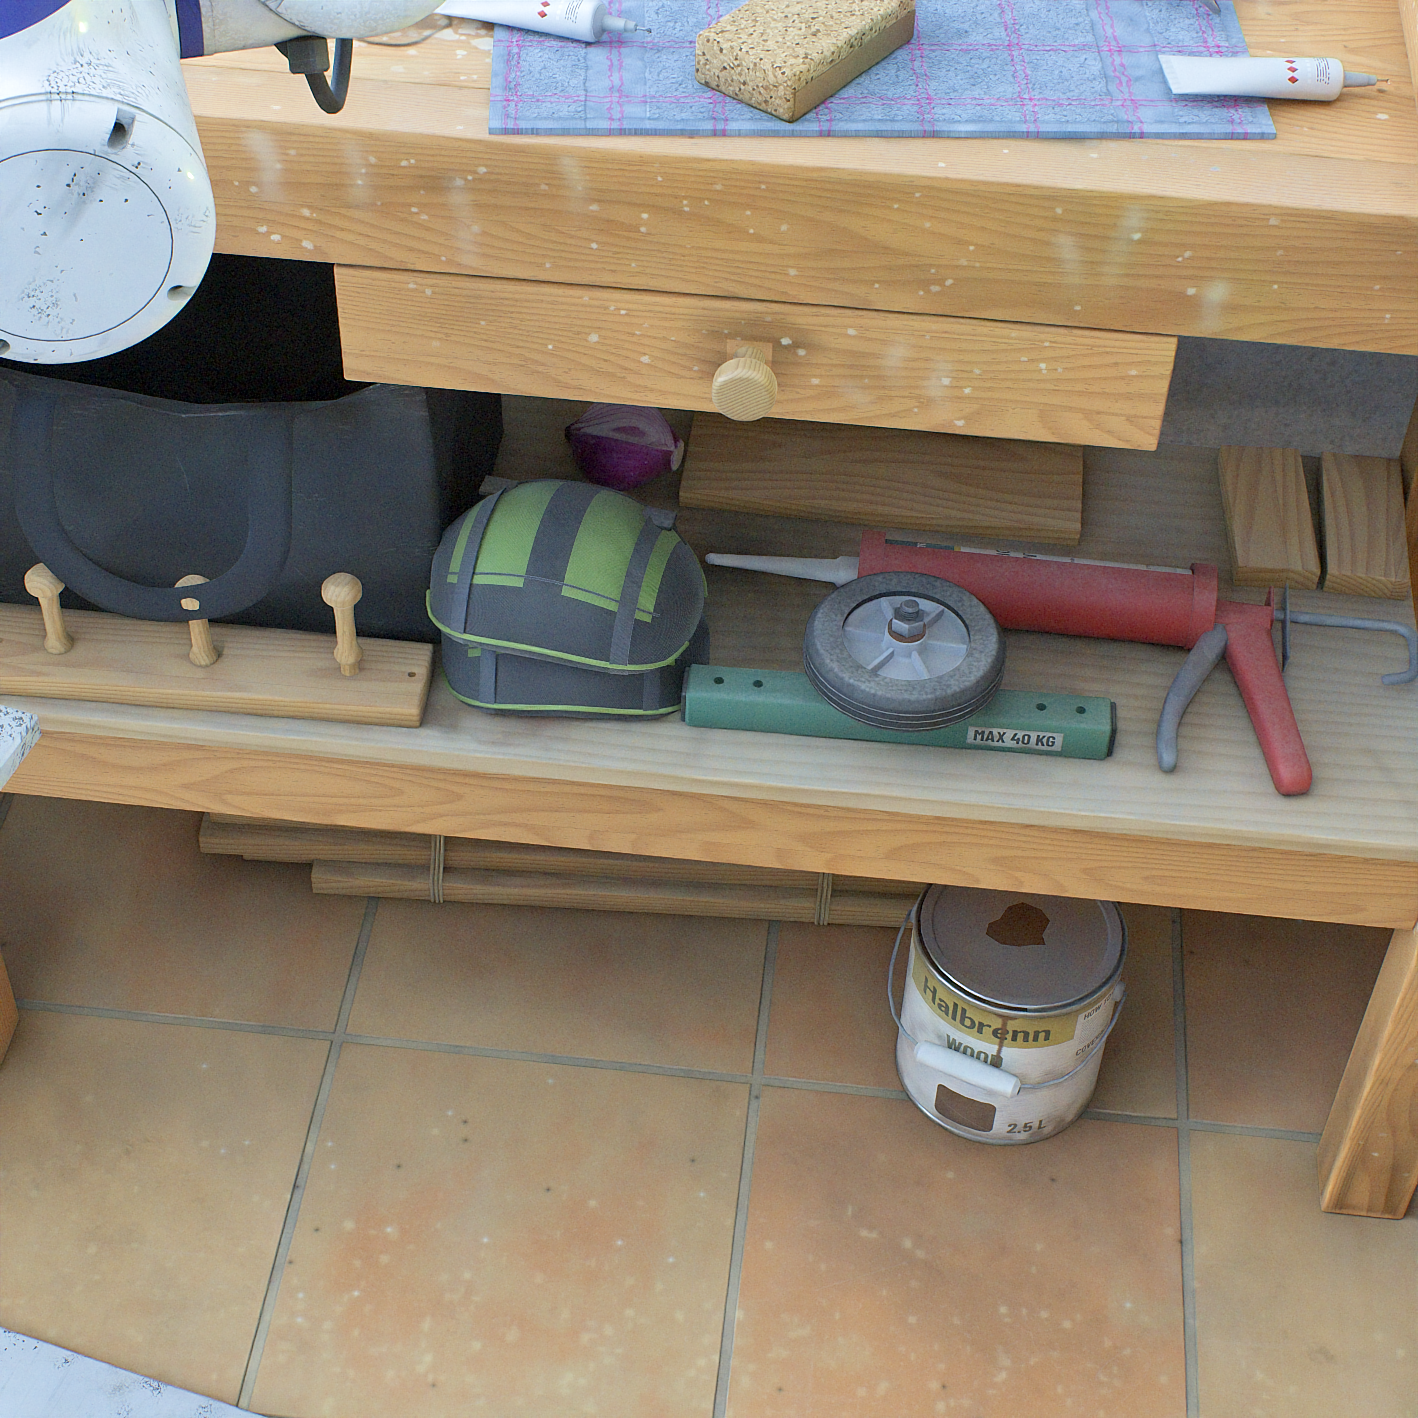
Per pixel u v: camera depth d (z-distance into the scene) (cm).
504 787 162.0
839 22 126.9
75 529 160.5
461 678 160.9
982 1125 185.2
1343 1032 194.9
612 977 196.8
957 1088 183.4
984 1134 185.9
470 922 200.3
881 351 131.8
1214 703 163.2
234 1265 177.8
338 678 160.1
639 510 157.9
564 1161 184.6
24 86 74.0
